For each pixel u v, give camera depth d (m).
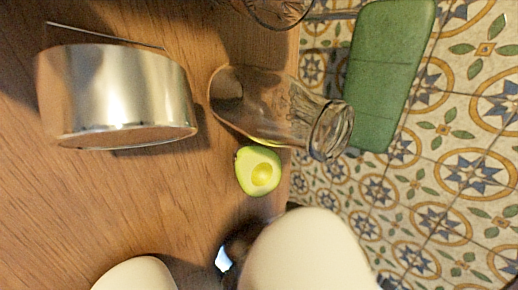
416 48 0.432
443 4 0.494
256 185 0.271
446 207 0.625
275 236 0.073
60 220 0.164
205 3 0.175
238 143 0.264
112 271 0.198
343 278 0.052
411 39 0.429
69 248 0.176
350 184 0.875
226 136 0.246
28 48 0.121
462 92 0.516
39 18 0.120
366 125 0.567
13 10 0.113
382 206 0.791
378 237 0.852
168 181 0.216
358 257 0.063
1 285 0.155
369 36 0.476
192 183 0.238
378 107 0.525
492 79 0.473
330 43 0.739
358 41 0.497
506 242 0.548
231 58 0.211
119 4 0.139
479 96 0.497
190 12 0.170
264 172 0.286
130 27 0.148
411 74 0.457
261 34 0.225
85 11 0.130
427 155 0.618
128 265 0.203
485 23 0.455
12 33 0.115
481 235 0.583
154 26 0.157
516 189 0.501
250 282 0.066
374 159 0.754
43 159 0.143
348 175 0.868
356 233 0.938
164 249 0.247
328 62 0.770
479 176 0.544
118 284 0.185
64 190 0.158
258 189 0.273
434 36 0.522
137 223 0.210
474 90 0.500
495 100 0.480
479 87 0.492
